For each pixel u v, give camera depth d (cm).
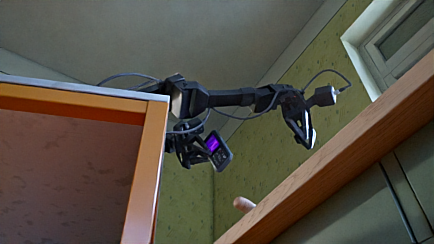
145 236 37.0
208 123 315.3
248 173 243.7
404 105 45.7
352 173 54.8
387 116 46.9
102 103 50.5
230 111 306.0
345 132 52.3
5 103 49.4
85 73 279.6
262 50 265.9
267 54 268.2
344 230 52.9
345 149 51.2
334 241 53.8
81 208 71.1
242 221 68.5
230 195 254.9
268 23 251.3
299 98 89.6
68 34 256.9
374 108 49.0
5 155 60.7
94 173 63.9
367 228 49.5
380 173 51.0
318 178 55.6
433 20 169.0
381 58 190.6
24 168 62.9
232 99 94.7
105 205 70.5
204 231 253.5
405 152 48.6
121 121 51.6
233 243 68.9
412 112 46.5
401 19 190.5
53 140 58.2
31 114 54.5
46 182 65.6
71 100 49.9
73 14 246.6
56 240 79.4
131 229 37.3
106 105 50.3
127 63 273.4
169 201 254.2
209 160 99.1
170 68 276.5
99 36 258.0
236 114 298.9
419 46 170.1
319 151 55.9
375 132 48.9
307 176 56.3
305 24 250.5
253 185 231.9
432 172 44.1
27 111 50.3
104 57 269.8
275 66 267.6
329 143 54.5
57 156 60.8
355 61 193.1
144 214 38.8
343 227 53.3
